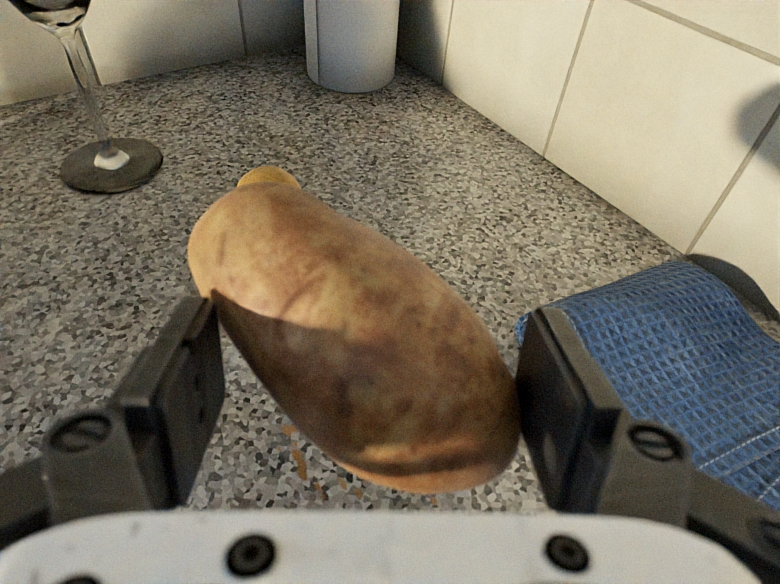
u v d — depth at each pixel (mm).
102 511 77
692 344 313
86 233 378
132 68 526
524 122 489
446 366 118
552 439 115
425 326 120
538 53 447
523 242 403
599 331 307
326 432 116
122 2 486
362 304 116
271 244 124
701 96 353
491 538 68
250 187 145
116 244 373
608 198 444
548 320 126
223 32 554
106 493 79
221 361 137
